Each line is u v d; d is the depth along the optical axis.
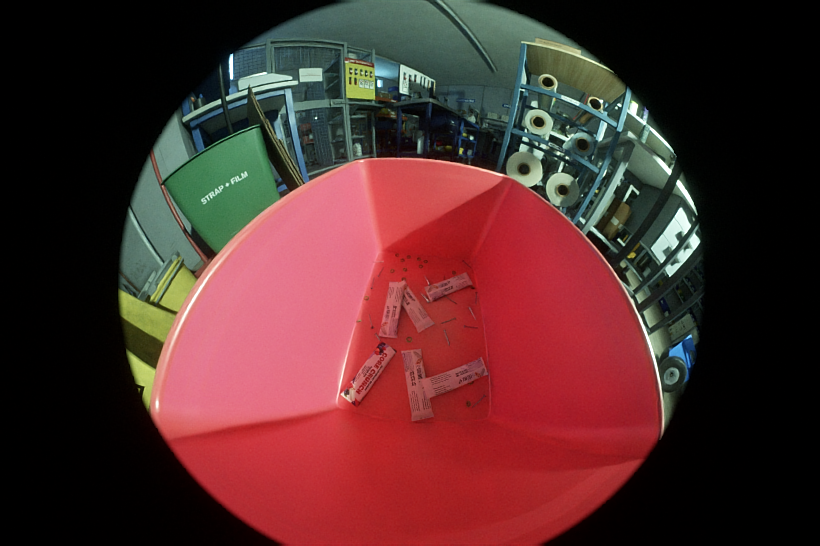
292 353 0.145
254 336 0.094
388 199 0.359
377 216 0.403
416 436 0.149
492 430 0.152
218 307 0.059
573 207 0.803
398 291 0.371
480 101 2.400
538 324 0.179
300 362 0.156
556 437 0.070
